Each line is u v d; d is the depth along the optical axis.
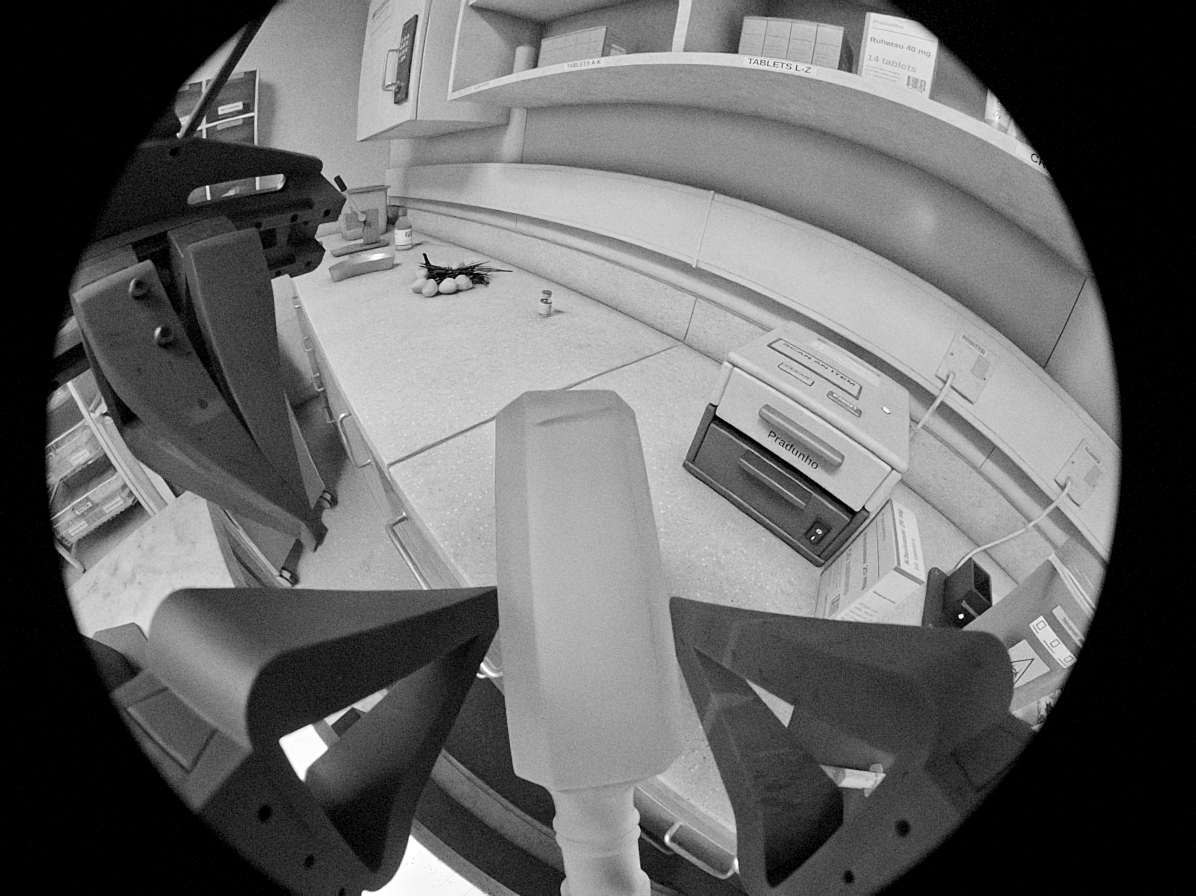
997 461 0.334
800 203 0.440
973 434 0.361
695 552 0.341
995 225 0.223
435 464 0.381
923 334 0.362
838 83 0.180
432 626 0.052
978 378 0.310
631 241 0.665
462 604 0.064
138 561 0.214
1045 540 0.262
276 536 0.949
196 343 0.064
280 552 0.967
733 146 0.463
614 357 0.616
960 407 0.350
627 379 0.566
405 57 0.484
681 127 0.503
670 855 0.567
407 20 0.433
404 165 1.251
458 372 0.522
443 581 0.560
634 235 0.652
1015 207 0.162
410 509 0.357
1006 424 0.292
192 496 0.310
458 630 0.062
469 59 0.504
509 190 0.834
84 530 0.564
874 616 0.224
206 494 0.056
